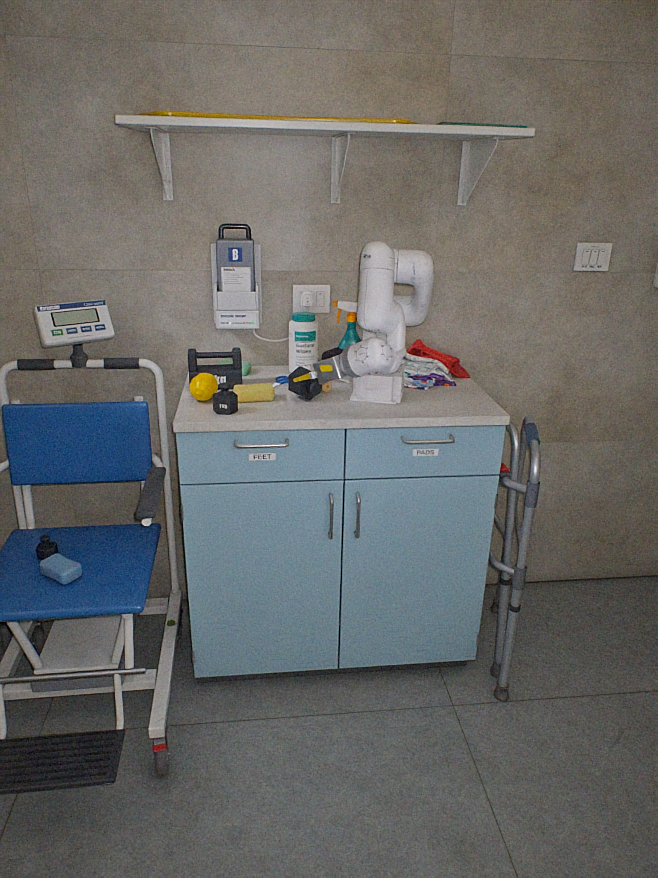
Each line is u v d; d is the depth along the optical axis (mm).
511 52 1868
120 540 1870
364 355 1477
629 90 1942
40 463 1879
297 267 2026
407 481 1783
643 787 1732
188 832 1588
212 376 1782
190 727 1885
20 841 1557
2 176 1839
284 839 1576
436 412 1746
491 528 1872
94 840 1564
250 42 1785
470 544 1885
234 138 1870
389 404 1798
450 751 1826
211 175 1900
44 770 1498
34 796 1669
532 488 1738
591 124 1966
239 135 1869
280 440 1695
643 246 2127
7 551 1810
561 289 2150
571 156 1995
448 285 2102
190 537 1772
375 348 1467
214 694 2005
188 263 1985
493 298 2135
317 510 1786
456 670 2124
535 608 2437
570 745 1854
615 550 2579
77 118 1806
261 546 1808
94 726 1881
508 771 1769
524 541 1804
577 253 2101
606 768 1785
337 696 2008
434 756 1809
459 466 1784
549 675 2112
